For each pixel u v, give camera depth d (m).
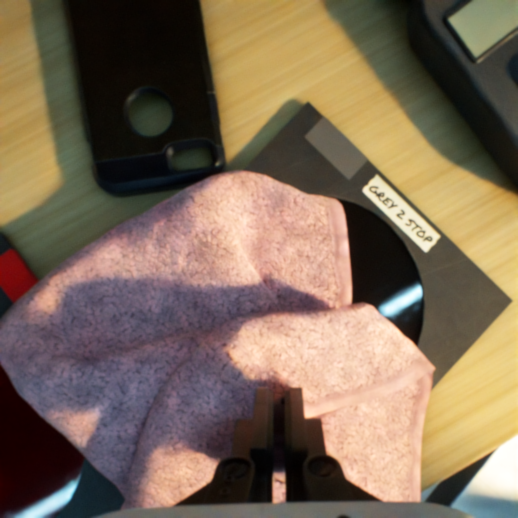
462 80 0.229
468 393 0.253
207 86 0.233
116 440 0.209
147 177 0.232
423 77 0.249
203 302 0.217
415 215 0.245
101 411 0.199
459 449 0.253
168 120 0.243
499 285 0.253
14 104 0.239
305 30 0.246
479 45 0.225
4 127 0.239
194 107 0.233
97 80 0.230
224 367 0.183
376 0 0.247
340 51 0.247
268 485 0.146
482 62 0.226
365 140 0.248
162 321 0.220
